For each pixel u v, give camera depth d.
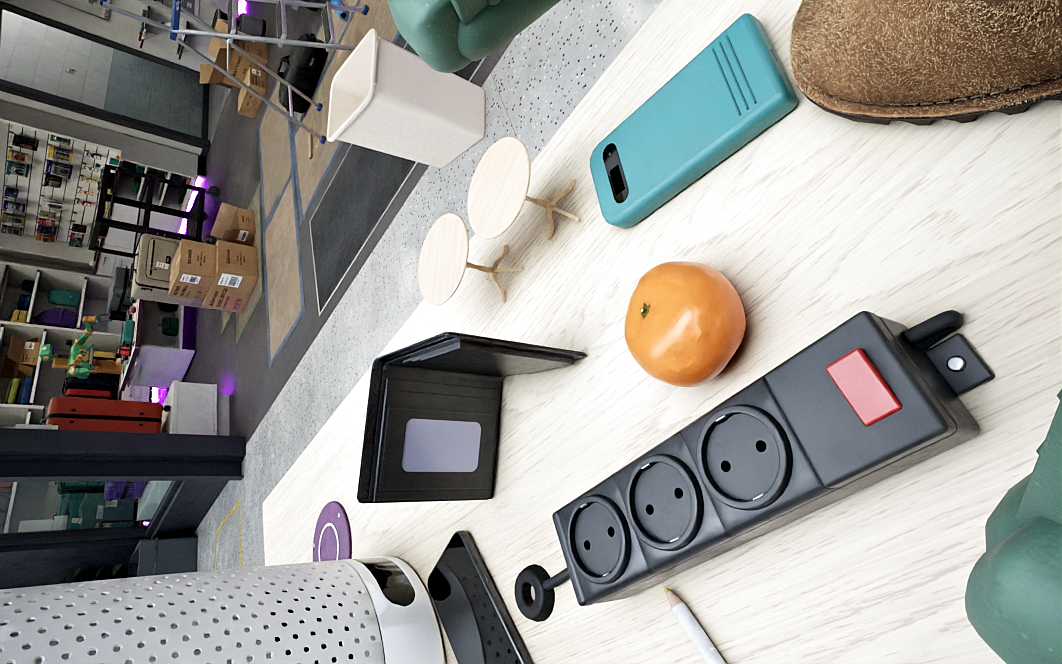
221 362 5.416
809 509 0.285
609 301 0.426
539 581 0.427
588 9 2.043
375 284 3.054
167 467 4.152
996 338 0.250
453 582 0.503
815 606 0.289
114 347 8.057
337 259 3.518
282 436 3.824
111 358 7.746
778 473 0.268
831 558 0.287
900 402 0.238
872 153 0.300
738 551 0.324
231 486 4.577
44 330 7.447
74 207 7.810
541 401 0.467
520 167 0.423
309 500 0.803
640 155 0.400
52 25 6.101
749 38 0.347
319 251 3.784
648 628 0.361
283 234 4.466
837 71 0.280
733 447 0.291
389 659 0.483
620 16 1.911
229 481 4.641
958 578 0.248
